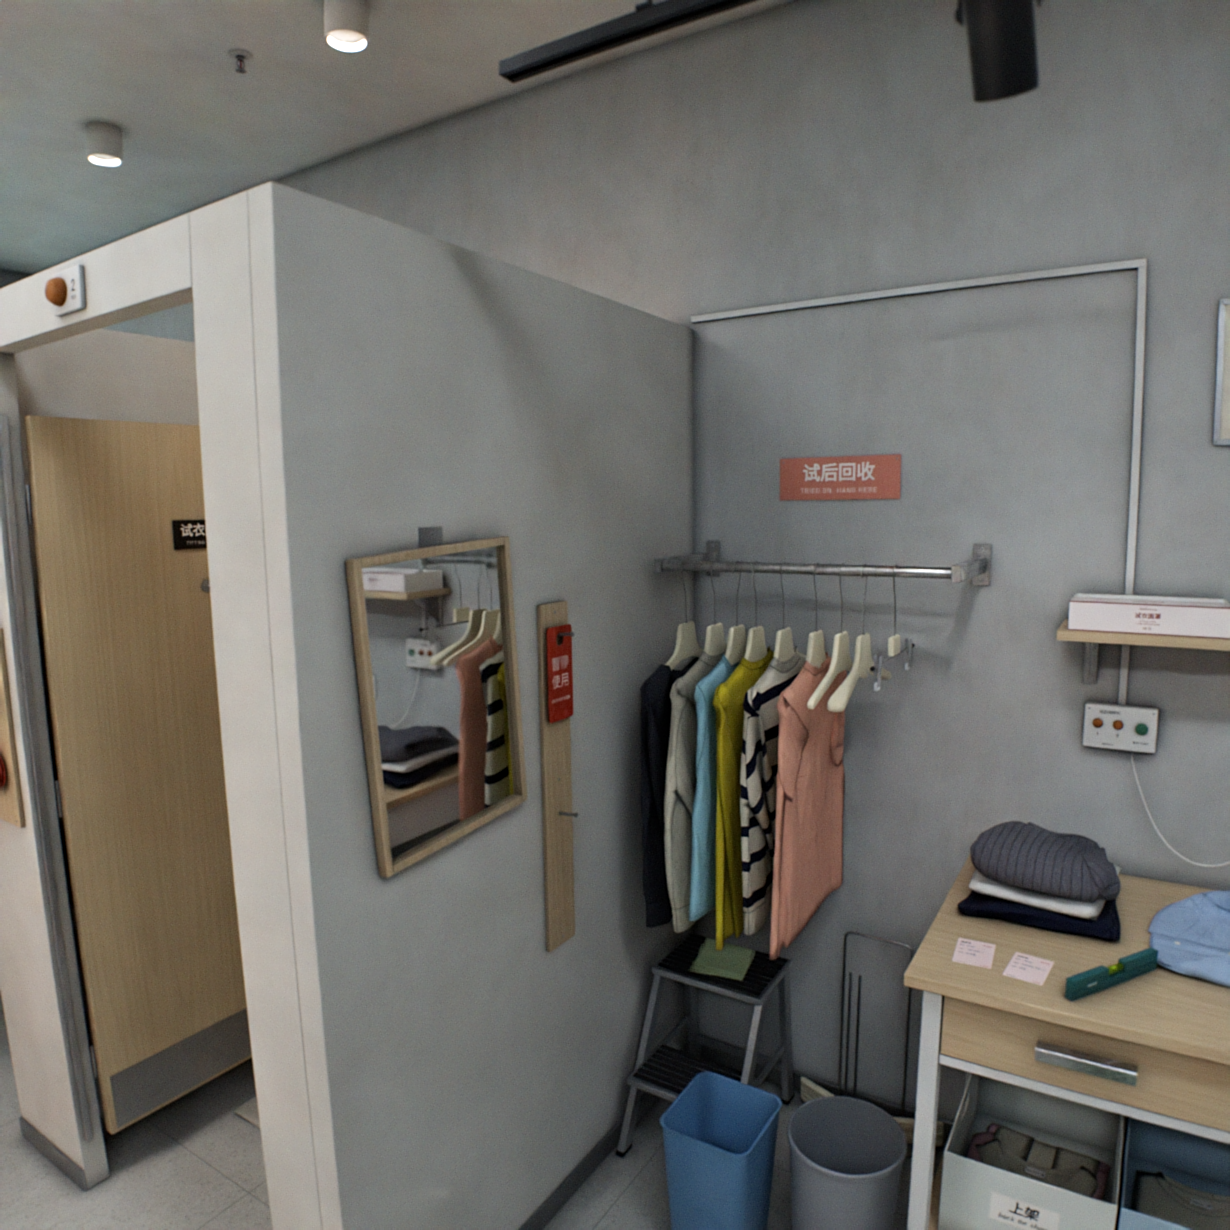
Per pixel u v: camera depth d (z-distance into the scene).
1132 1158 1.860
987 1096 2.030
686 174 2.335
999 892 1.744
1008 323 1.952
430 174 2.820
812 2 2.094
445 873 1.654
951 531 2.077
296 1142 1.508
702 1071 2.229
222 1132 2.307
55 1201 2.034
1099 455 1.885
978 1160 1.852
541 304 1.805
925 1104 1.590
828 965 2.383
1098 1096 1.422
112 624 2.050
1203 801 1.849
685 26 2.236
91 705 2.019
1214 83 1.677
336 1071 1.444
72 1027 2.027
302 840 1.380
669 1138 1.842
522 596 1.809
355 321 1.394
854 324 2.142
